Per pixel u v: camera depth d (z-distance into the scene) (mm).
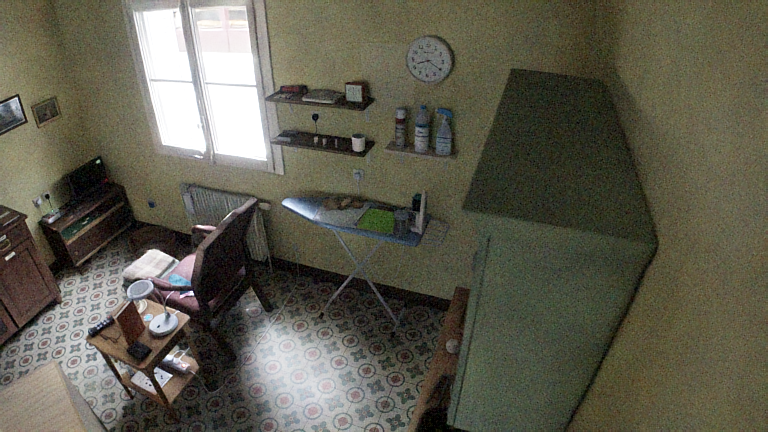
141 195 3817
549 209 739
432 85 2355
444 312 3216
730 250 408
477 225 748
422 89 2387
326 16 2346
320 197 2928
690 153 572
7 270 2678
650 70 844
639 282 715
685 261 530
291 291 3418
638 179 840
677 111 650
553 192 788
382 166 2746
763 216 350
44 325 3003
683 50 641
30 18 2825
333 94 2517
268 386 2669
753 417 294
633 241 659
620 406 652
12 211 2799
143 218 3998
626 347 704
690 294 492
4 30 2648
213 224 3478
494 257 785
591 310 770
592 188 800
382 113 2551
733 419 323
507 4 1997
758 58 386
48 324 3015
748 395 311
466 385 1008
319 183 2996
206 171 3331
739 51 433
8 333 2716
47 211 3353
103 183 3691
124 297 3320
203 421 2432
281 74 2643
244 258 2933
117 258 3746
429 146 2559
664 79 739
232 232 2571
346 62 2456
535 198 770
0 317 2647
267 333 3048
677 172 617
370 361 2845
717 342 394
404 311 3207
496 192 789
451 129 2454
